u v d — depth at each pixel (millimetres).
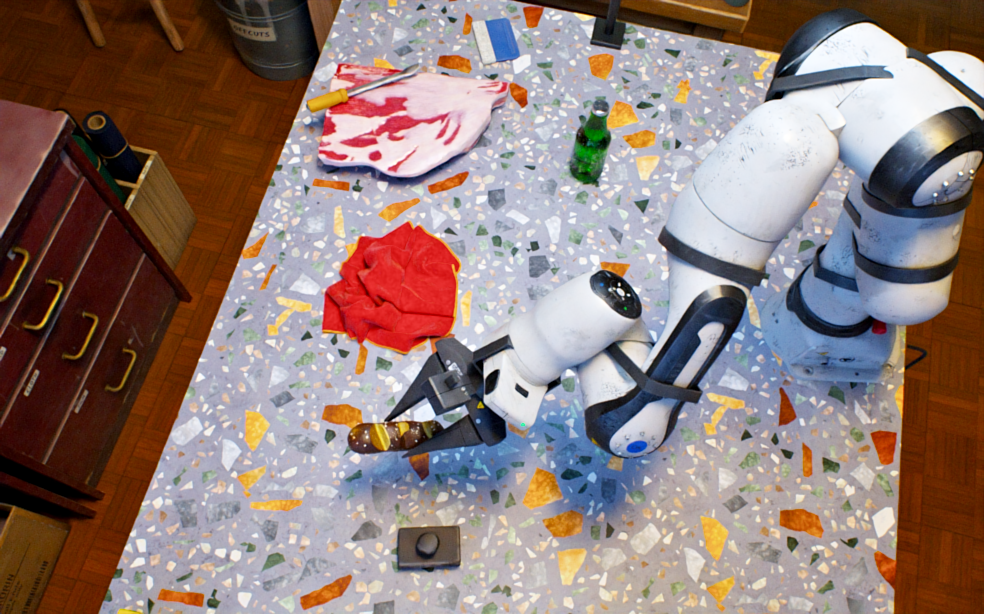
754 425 1308
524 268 1404
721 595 1208
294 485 1253
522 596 1200
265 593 1192
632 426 907
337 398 1307
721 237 802
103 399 1895
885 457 1294
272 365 1325
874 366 1335
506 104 1533
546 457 1280
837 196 1475
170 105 2421
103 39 2465
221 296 2192
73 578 1911
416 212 1440
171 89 2442
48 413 1693
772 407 1321
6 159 1433
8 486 1640
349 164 1417
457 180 1467
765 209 772
